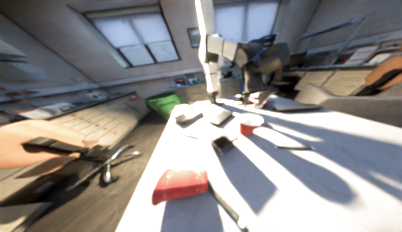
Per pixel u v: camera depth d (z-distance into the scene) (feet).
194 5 4.284
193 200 0.572
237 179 0.643
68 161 2.134
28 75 3.650
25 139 1.587
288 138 0.908
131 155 3.712
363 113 1.948
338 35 4.801
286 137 0.923
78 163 3.737
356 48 4.185
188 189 0.513
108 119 4.453
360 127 0.902
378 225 0.399
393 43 3.620
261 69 0.762
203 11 1.224
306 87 3.232
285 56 0.640
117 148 4.263
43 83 3.947
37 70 3.906
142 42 5.363
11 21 3.690
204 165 0.775
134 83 6.539
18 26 3.814
